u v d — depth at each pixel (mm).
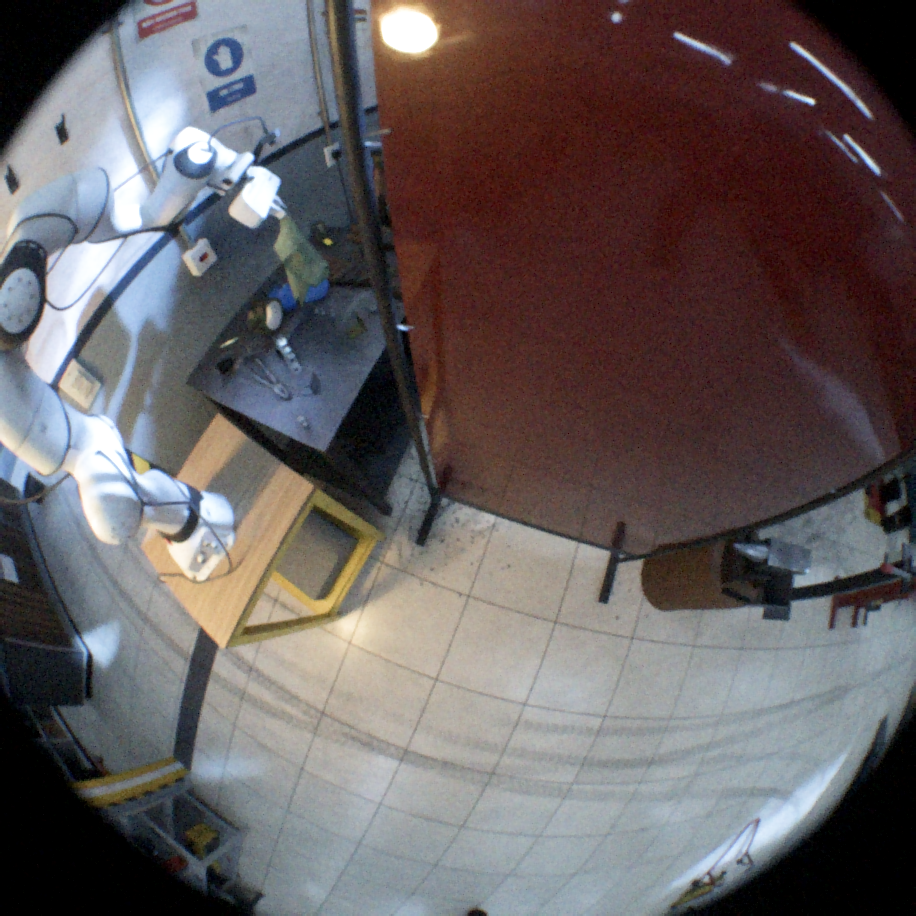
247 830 463
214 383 753
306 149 829
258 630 625
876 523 1276
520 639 1213
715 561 886
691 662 1099
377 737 972
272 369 773
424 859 575
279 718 955
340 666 1124
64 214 112
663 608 1213
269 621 1181
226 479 656
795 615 1108
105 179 154
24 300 85
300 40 458
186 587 528
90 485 249
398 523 1436
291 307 865
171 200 325
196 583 523
